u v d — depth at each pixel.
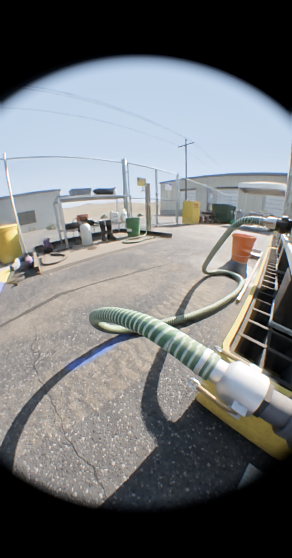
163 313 0.686
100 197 2.515
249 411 0.090
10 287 1.029
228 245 1.953
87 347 0.518
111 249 1.869
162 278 1.028
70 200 2.307
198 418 0.282
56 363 0.446
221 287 0.871
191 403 0.321
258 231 4.172
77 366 0.441
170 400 0.336
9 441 0.200
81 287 0.964
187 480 0.162
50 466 0.177
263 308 0.323
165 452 0.220
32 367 0.419
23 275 1.251
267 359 0.201
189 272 1.103
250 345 0.225
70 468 0.182
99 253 1.727
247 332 0.277
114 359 0.471
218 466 0.175
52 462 0.185
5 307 0.760
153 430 0.269
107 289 0.923
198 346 0.158
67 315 0.696
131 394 0.359
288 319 0.208
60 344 0.526
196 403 0.319
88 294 0.877
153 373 0.418
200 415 0.288
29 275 1.249
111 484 0.162
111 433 0.263
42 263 1.498
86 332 0.591
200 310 0.635
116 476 0.177
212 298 0.770
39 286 1.014
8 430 0.223
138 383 0.390
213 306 0.655
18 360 0.436
